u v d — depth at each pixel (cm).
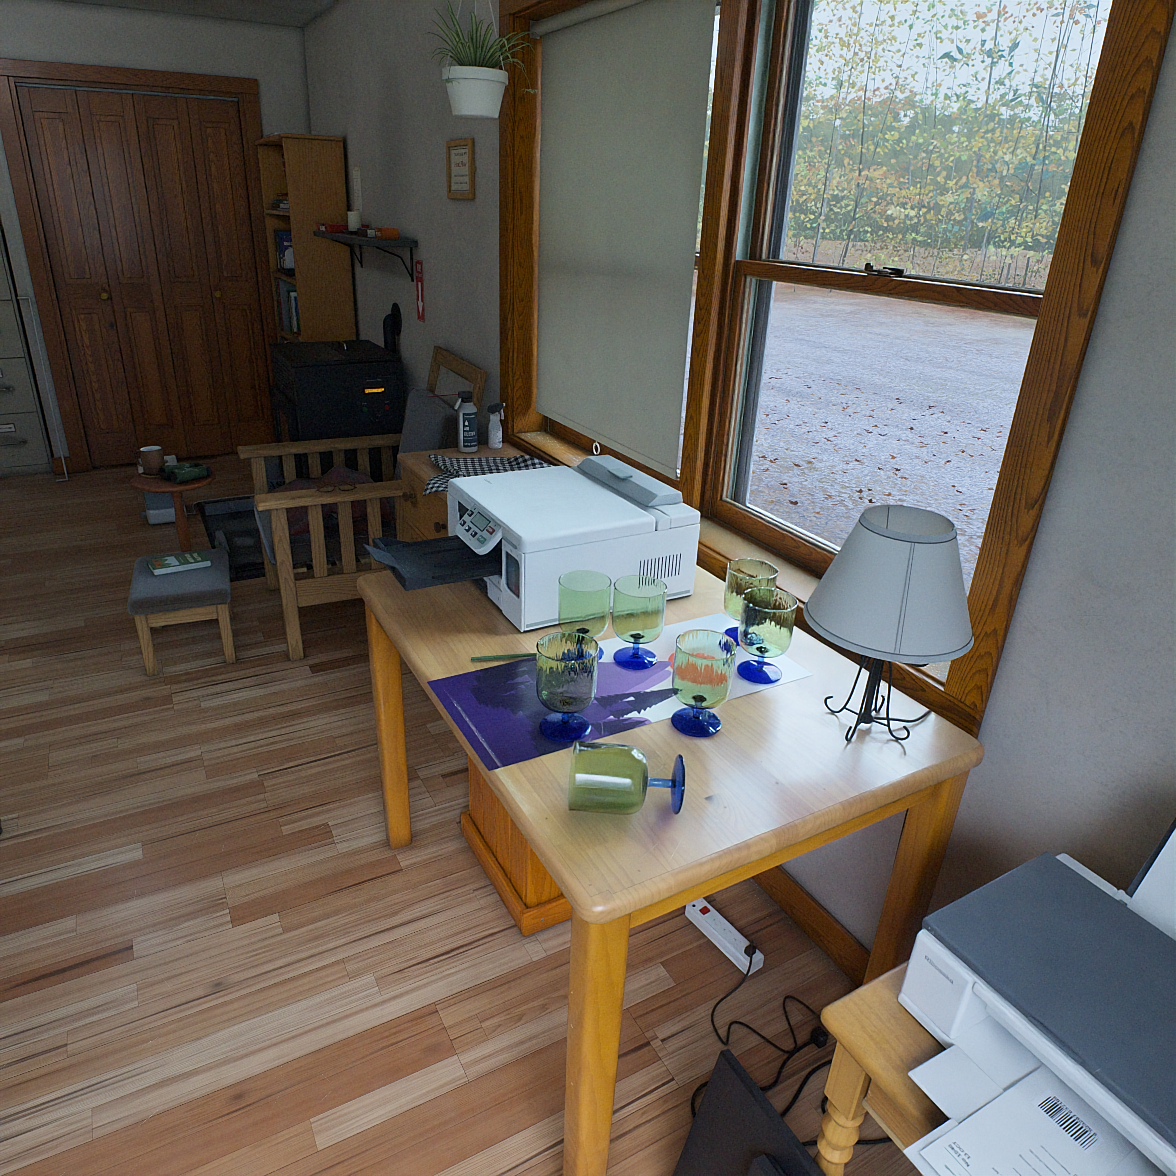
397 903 192.1
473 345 306.5
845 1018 97.4
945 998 92.3
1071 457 117.0
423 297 345.2
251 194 463.4
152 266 456.2
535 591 157.1
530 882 181.0
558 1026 164.6
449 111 288.9
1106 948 90.0
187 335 478.7
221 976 171.4
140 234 448.3
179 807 218.6
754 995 173.1
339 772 235.3
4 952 173.5
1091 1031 80.3
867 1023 96.9
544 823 110.8
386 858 205.2
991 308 137.7
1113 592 115.0
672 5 187.0
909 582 114.9
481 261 286.9
